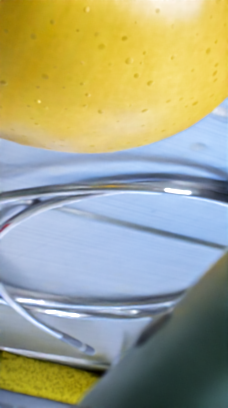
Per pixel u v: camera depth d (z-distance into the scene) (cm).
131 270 45.4
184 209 39.4
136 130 17.4
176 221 40.5
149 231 40.9
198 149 34.7
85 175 36.3
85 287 47.3
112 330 53.8
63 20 15.3
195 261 44.7
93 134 17.4
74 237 41.6
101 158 35.1
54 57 15.7
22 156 34.7
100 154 34.8
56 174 36.1
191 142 34.2
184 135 33.7
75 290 47.6
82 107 16.6
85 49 15.6
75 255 43.4
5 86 16.3
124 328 53.5
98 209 39.1
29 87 16.3
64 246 42.4
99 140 17.6
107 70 16.0
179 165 35.8
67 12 15.3
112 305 48.8
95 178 36.5
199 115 18.0
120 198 38.2
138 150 34.6
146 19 15.5
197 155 35.1
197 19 15.9
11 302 46.0
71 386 59.1
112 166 35.7
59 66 15.9
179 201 38.7
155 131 17.7
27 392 56.4
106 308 49.0
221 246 43.0
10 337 54.3
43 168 35.6
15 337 54.3
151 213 39.6
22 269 44.8
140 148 34.5
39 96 16.4
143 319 50.8
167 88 16.6
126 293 48.3
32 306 48.8
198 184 36.9
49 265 44.4
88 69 15.9
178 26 15.8
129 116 16.9
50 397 57.7
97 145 17.9
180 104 17.1
